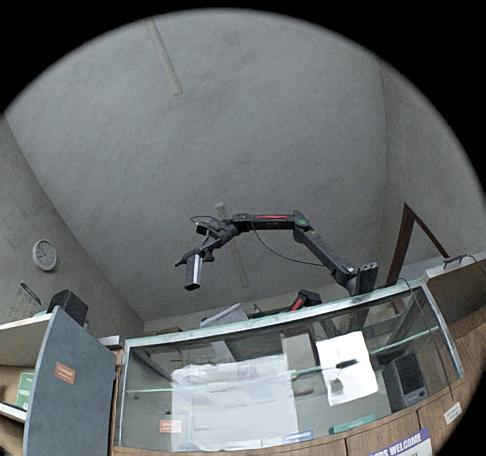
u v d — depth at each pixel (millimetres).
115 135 1707
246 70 1359
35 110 1304
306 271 3049
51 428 362
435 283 599
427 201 1436
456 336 657
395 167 1758
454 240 1197
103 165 1905
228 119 1698
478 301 751
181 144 1848
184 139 1816
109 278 2995
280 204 2334
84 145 1719
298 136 1801
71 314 674
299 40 1093
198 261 848
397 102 1214
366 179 2071
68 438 395
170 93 1489
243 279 3023
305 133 1774
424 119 1009
